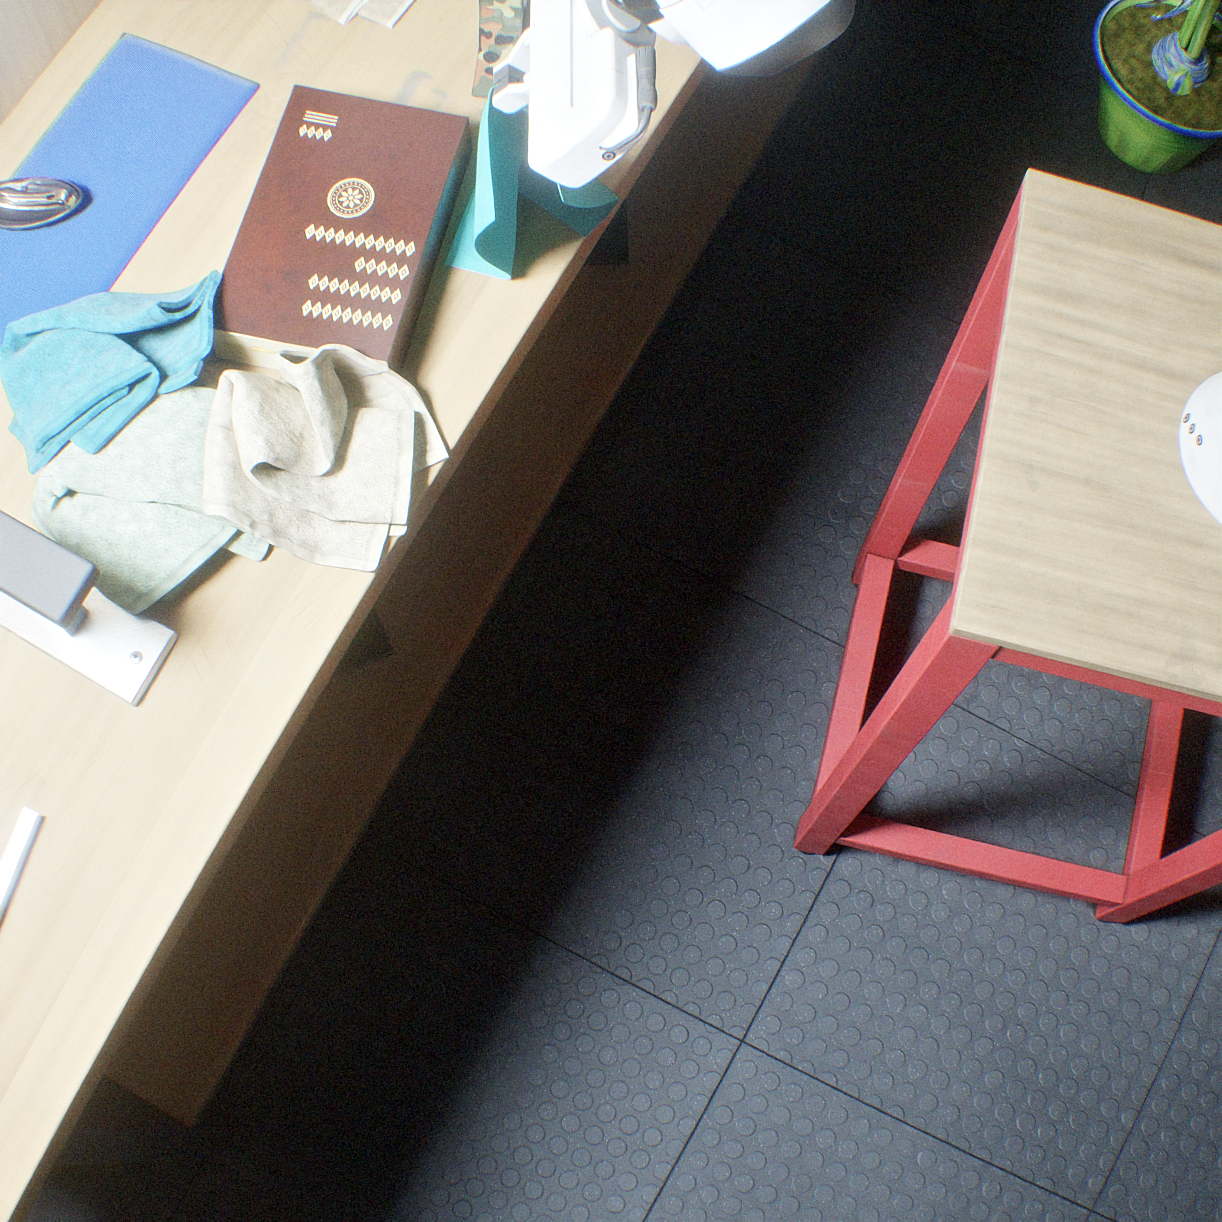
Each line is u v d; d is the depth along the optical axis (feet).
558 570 6.811
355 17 4.157
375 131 3.847
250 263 3.735
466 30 4.139
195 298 3.695
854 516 6.882
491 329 3.867
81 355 3.639
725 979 6.313
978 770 6.557
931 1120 6.139
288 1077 6.193
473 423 3.837
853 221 7.314
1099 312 3.783
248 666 3.622
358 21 4.153
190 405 3.617
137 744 3.568
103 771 3.549
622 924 6.379
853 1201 6.046
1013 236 3.987
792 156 7.419
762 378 7.072
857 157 7.421
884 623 6.743
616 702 6.644
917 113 7.503
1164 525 3.620
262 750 3.565
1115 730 6.604
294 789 5.804
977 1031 6.242
